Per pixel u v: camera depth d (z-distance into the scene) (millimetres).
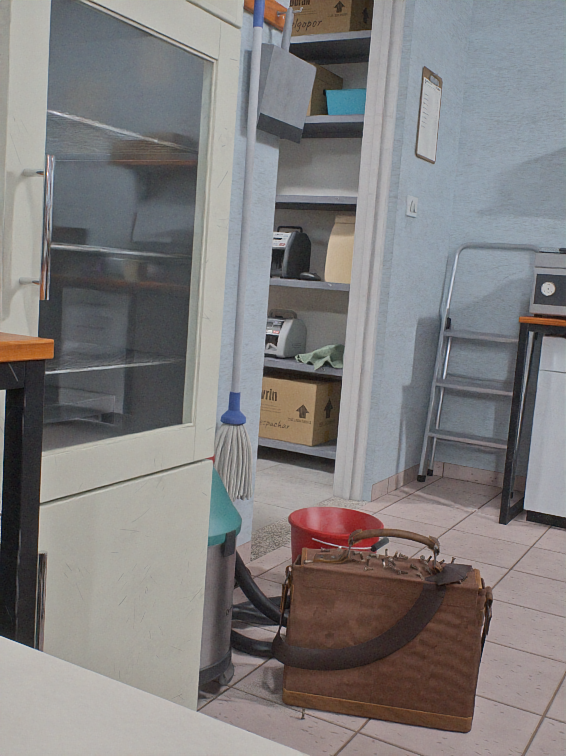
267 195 2415
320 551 1780
